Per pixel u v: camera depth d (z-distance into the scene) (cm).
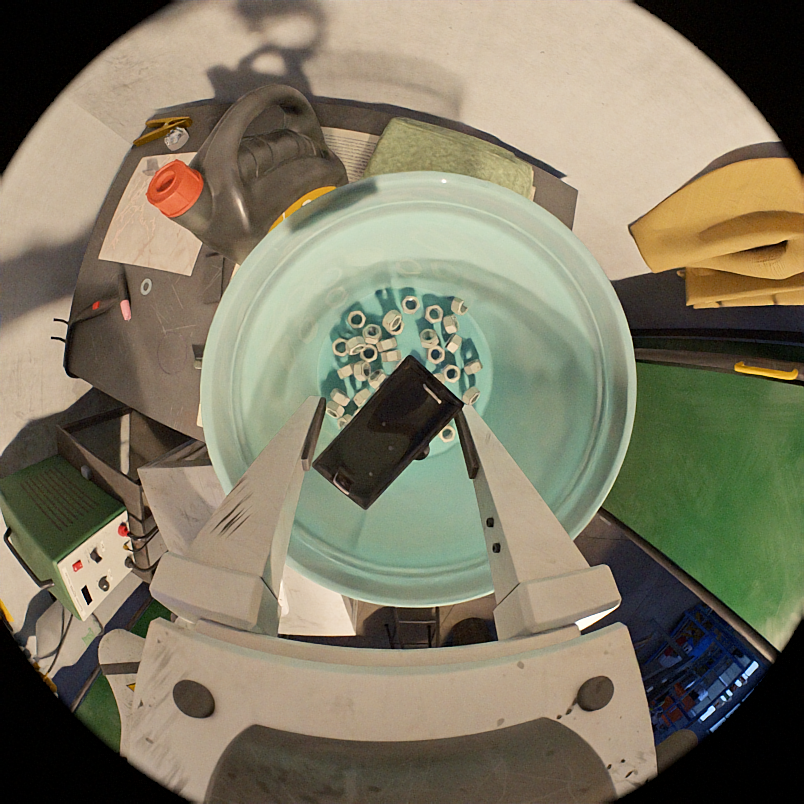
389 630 141.3
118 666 13.8
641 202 39.6
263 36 19.6
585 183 44.3
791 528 15.8
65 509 41.7
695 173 22.7
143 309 40.6
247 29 16.8
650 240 44.1
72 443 57.8
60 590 27.5
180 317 41.7
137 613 86.1
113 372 41.6
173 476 47.4
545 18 11.3
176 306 41.3
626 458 77.5
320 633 55.1
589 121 27.7
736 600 25.5
